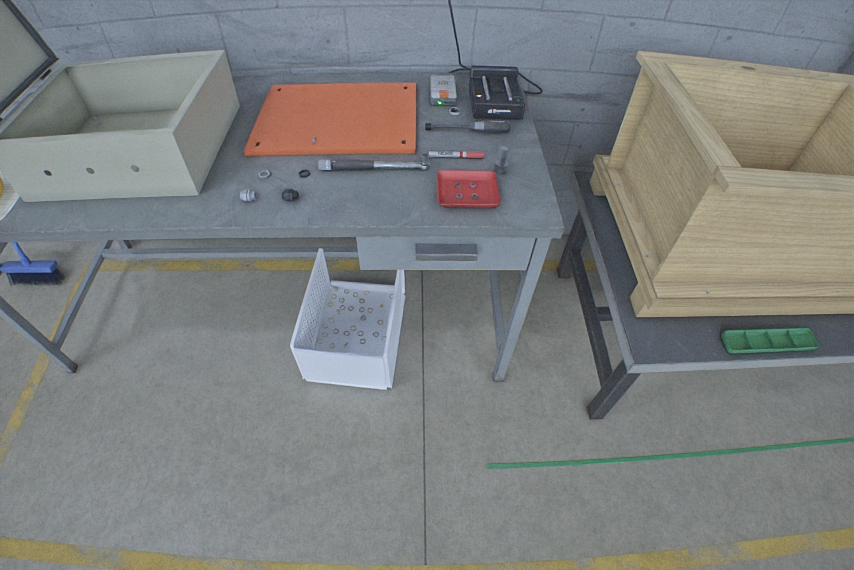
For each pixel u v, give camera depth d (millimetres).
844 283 1200
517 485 1444
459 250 1072
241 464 1461
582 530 1355
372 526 1359
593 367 1709
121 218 1029
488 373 1690
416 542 1333
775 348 1165
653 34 1380
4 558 1225
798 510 1369
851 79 1213
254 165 1147
